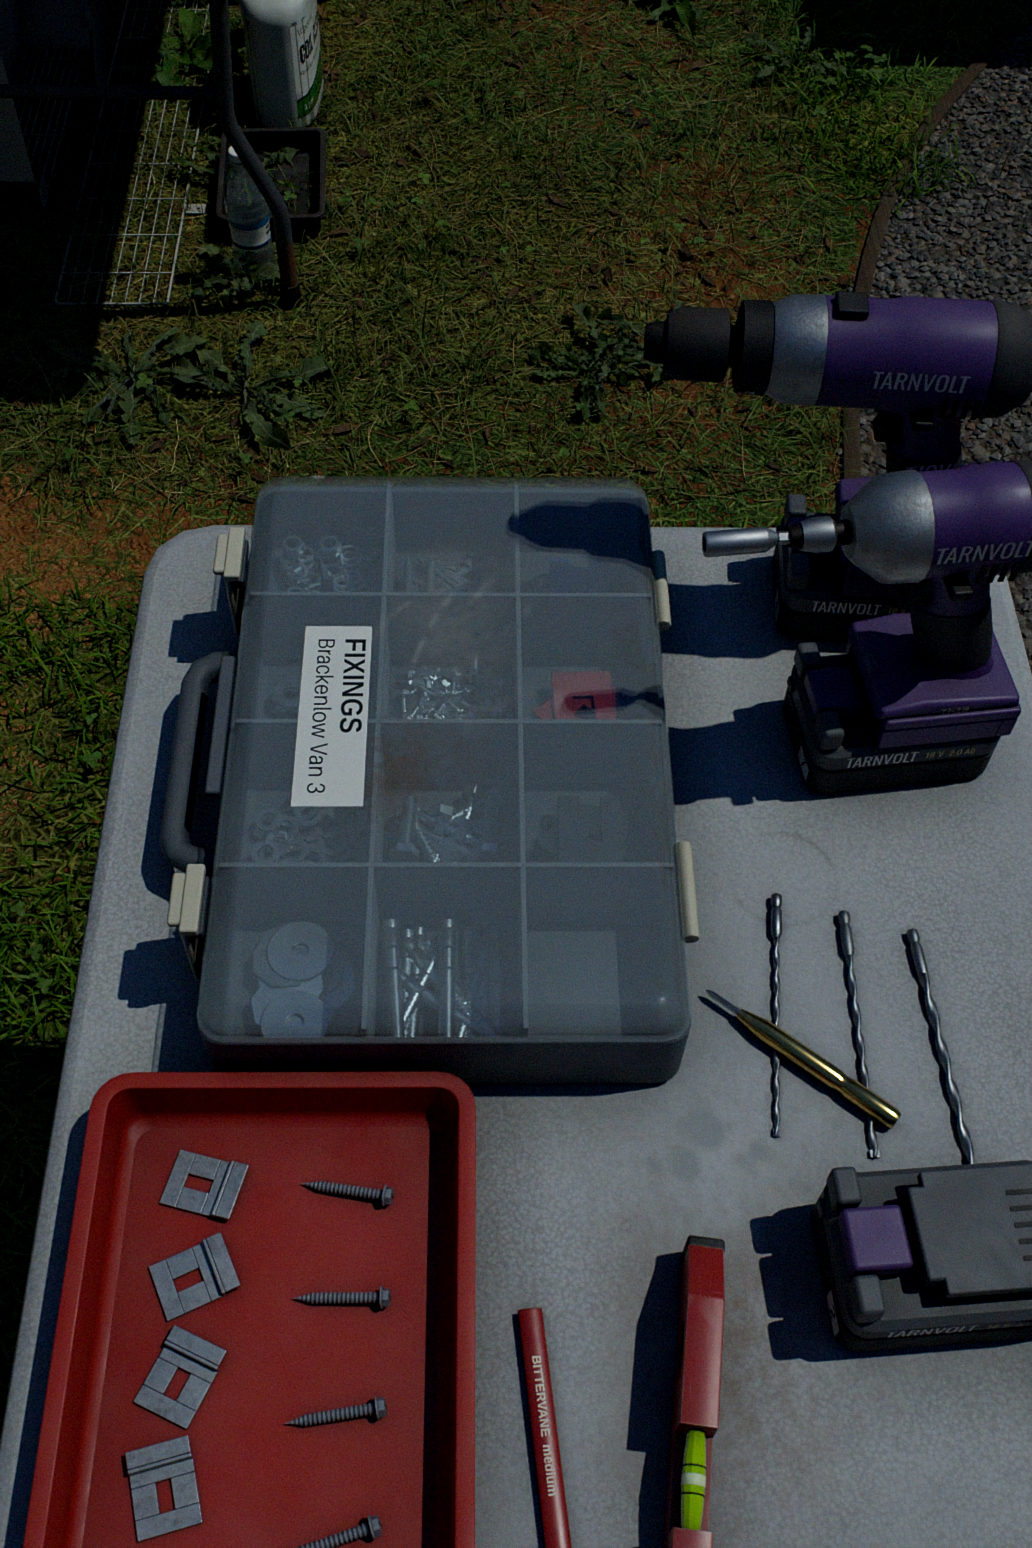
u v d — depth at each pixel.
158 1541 0.709
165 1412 0.739
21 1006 1.651
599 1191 0.811
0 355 2.239
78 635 1.971
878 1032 0.866
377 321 2.330
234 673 0.920
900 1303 0.736
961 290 2.396
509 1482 0.730
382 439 2.185
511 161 2.566
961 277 2.421
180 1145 0.817
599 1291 0.781
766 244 2.453
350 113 2.633
